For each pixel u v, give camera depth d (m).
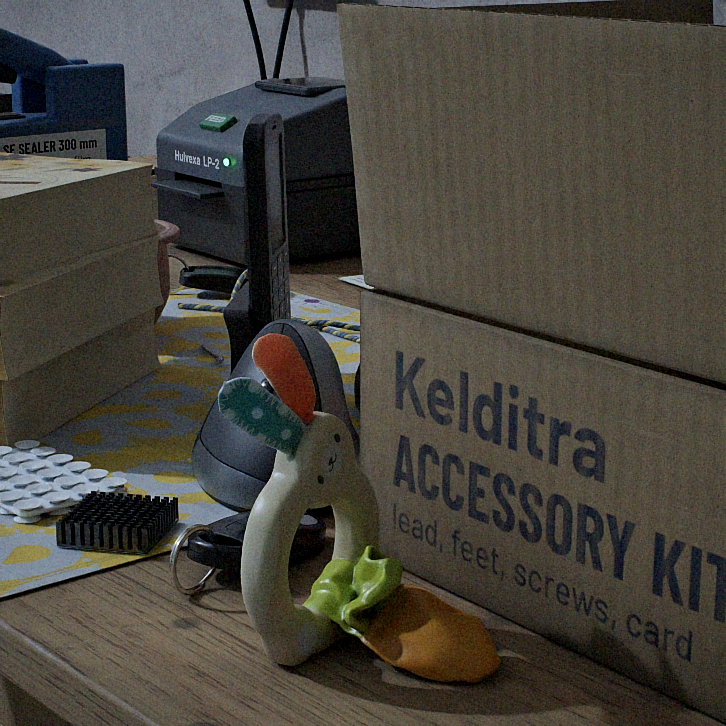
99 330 0.868
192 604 0.631
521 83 0.549
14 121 1.527
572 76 0.530
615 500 0.558
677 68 0.493
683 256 0.511
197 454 0.756
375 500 0.602
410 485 0.649
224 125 1.247
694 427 0.524
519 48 0.546
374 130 0.620
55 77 1.533
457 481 0.625
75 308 0.846
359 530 0.599
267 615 0.559
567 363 0.566
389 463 0.657
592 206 0.537
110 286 0.883
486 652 0.566
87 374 0.879
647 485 0.545
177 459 0.797
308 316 1.087
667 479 0.537
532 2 1.432
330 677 0.570
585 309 0.553
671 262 0.516
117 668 0.576
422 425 0.636
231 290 1.133
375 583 0.586
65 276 0.831
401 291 0.634
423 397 0.633
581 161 0.536
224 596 0.638
